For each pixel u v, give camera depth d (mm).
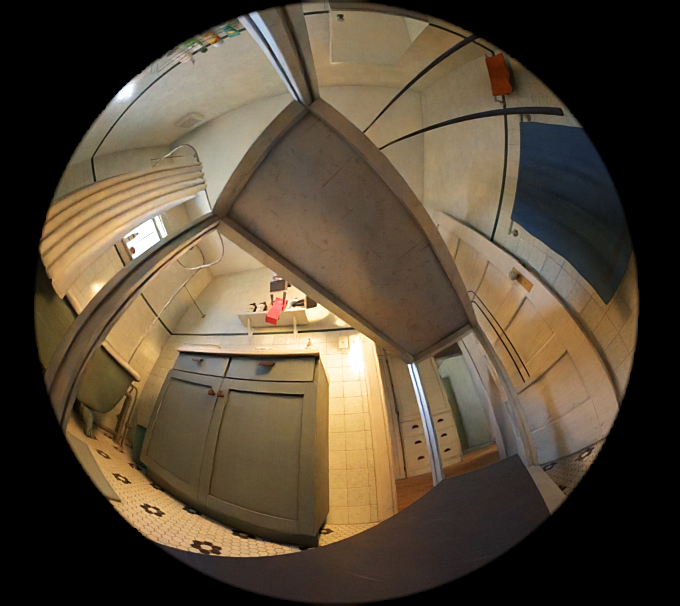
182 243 249
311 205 402
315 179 359
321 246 478
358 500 515
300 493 360
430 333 746
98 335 83
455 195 1169
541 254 495
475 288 1005
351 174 352
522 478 83
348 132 259
